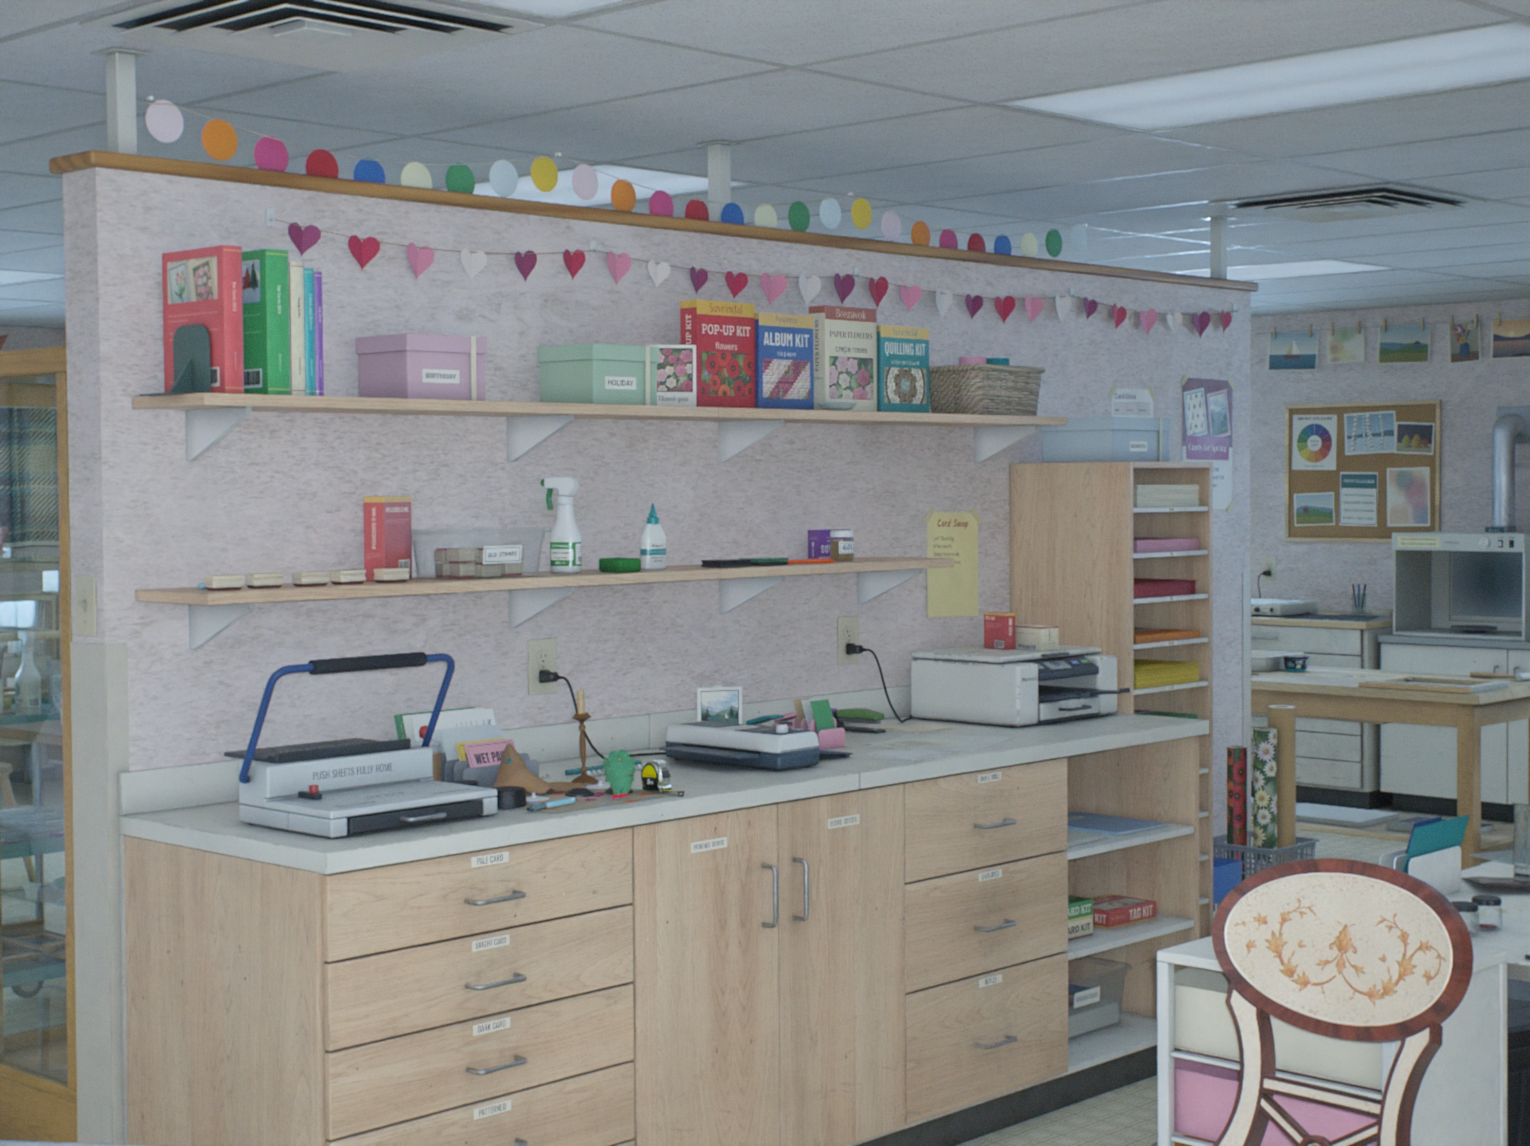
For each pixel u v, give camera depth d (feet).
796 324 17.326
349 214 14.804
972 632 19.727
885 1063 15.668
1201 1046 11.286
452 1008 12.862
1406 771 32.844
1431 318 34.605
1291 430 36.290
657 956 14.035
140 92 15.213
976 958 16.409
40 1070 14.482
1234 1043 11.152
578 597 16.338
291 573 14.525
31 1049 15.024
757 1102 14.726
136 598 13.673
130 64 13.765
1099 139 17.535
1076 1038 18.245
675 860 14.133
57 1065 14.602
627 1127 13.885
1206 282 22.237
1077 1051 17.832
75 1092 13.993
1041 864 16.970
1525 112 16.486
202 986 13.046
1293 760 21.991
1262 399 36.694
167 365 13.714
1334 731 33.343
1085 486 19.477
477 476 15.631
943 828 16.101
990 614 18.970
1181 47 13.854
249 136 17.133
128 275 13.633
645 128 16.841
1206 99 15.830
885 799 15.615
